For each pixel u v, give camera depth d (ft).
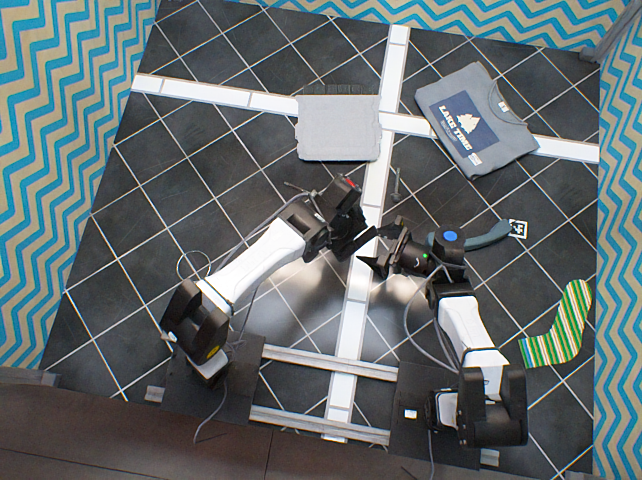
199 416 3.780
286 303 4.151
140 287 4.191
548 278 4.212
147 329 4.089
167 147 4.570
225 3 5.040
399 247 3.342
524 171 4.499
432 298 3.164
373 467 6.466
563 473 3.773
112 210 4.392
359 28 4.951
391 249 3.331
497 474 6.441
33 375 3.784
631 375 3.493
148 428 6.605
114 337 4.070
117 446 6.540
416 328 4.091
